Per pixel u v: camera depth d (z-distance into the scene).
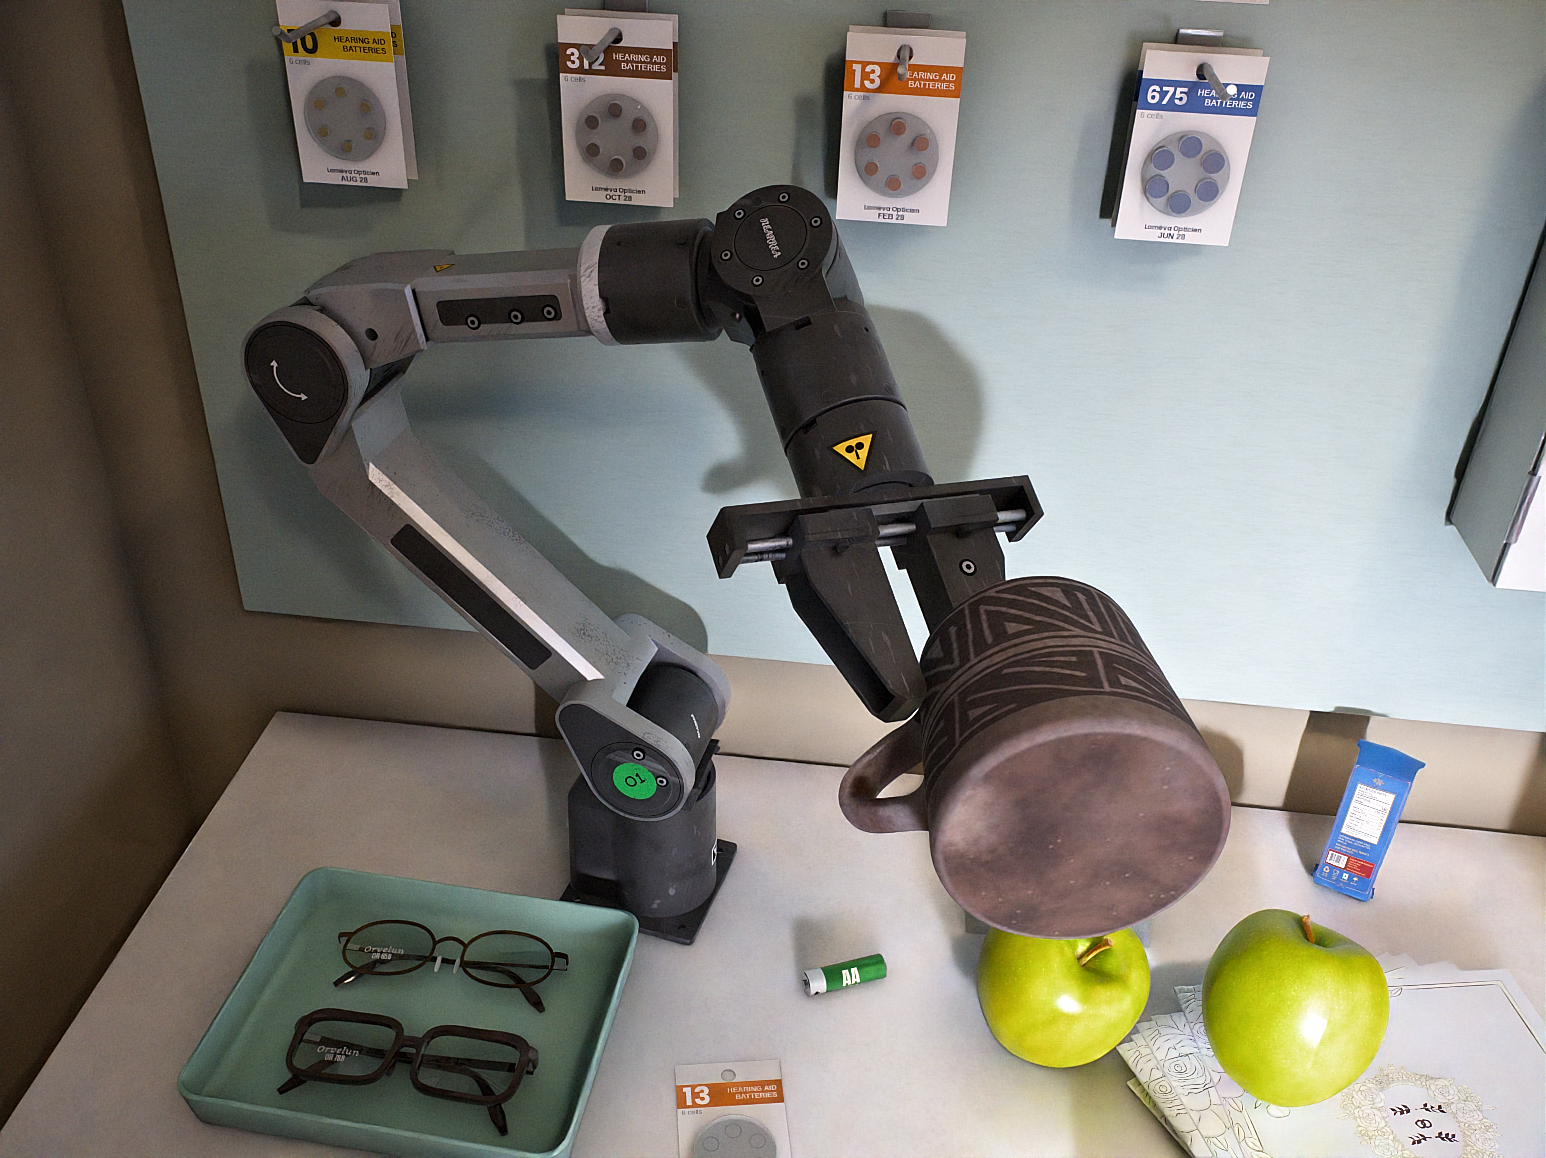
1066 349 0.796
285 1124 0.719
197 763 1.076
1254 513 0.838
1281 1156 0.725
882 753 0.587
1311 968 0.707
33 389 0.853
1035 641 0.525
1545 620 0.854
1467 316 0.760
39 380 0.858
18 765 0.872
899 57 0.708
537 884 0.893
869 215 0.737
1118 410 0.812
